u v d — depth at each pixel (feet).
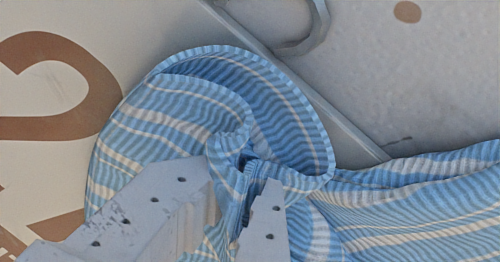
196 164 0.960
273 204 0.932
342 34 0.930
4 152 1.130
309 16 0.928
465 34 0.894
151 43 0.978
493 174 0.922
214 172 0.943
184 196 0.928
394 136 0.985
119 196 0.920
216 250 1.018
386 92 0.956
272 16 0.939
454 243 1.015
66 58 1.020
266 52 0.956
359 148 0.987
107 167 1.071
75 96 1.049
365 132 0.992
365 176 0.980
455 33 0.896
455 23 0.890
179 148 0.998
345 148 0.992
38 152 1.115
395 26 0.909
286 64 0.968
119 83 1.021
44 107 1.070
